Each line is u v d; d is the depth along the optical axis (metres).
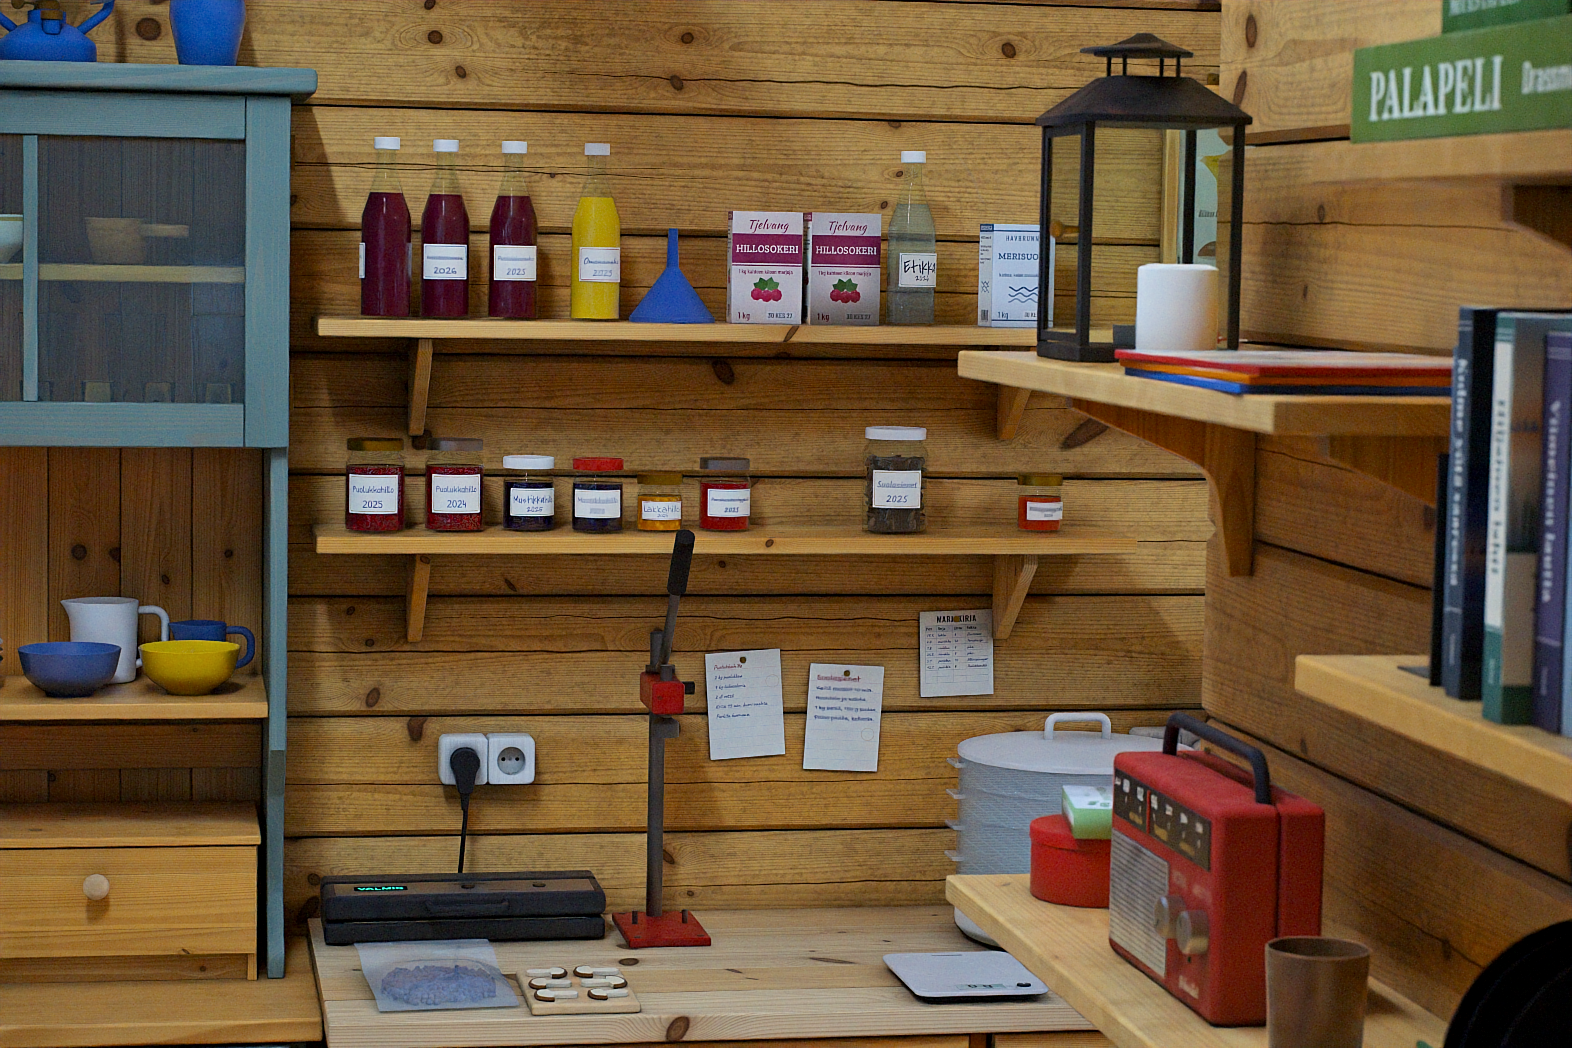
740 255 4.325
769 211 4.326
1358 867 2.456
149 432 3.999
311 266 4.338
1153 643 4.606
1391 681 1.814
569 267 4.403
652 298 4.311
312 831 4.405
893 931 4.400
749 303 4.332
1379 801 2.432
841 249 4.347
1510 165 1.615
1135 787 2.423
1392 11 2.392
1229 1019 2.251
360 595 4.421
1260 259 2.681
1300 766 2.598
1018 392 4.422
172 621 4.315
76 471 4.274
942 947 4.305
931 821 4.567
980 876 2.780
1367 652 2.439
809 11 4.434
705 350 4.449
